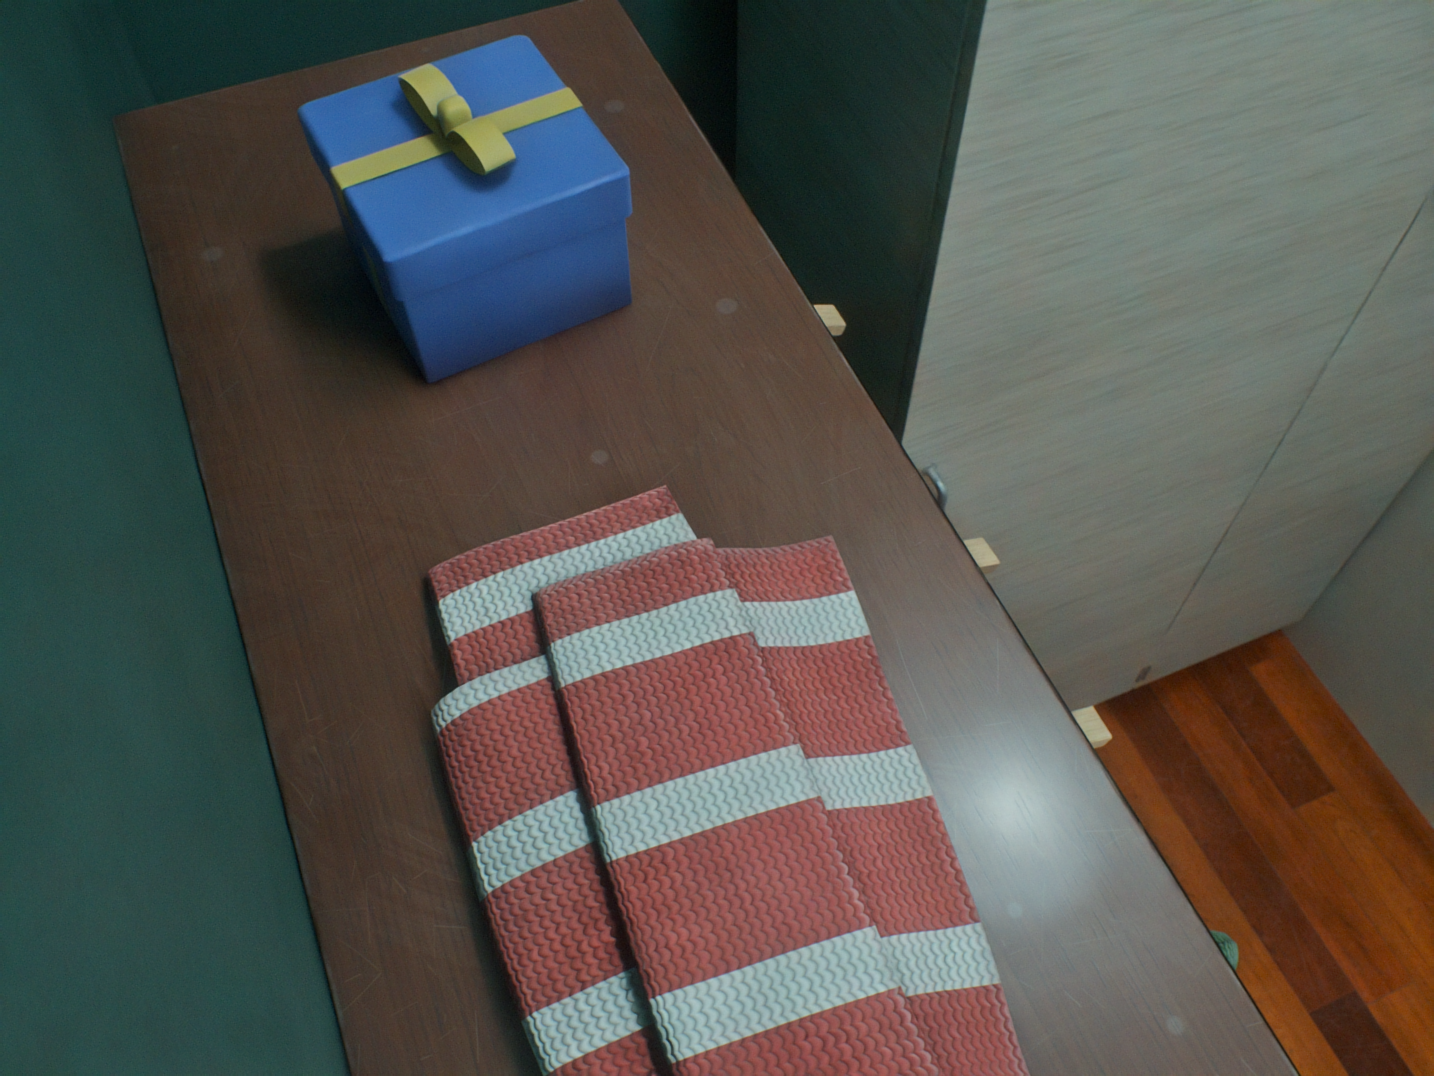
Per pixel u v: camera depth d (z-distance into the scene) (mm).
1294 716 2546
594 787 556
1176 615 2229
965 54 1001
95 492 446
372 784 588
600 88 864
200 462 691
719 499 676
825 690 606
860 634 627
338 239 784
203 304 754
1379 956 2285
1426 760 2373
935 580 648
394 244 640
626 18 906
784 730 575
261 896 479
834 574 646
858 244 1321
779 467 688
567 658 592
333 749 598
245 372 725
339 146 681
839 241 1366
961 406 1387
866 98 1188
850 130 1245
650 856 537
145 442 570
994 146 1077
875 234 1272
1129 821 578
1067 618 2022
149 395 623
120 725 375
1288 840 2404
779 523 668
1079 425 1529
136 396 588
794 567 647
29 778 289
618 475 685
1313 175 1304
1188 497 1833
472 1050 524
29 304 448
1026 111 1058
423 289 659
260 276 767
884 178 1210
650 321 746
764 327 744
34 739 301
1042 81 1038
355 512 672
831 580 644
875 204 1249
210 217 795
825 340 738
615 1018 509
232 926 421
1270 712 2551
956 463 1482
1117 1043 525
